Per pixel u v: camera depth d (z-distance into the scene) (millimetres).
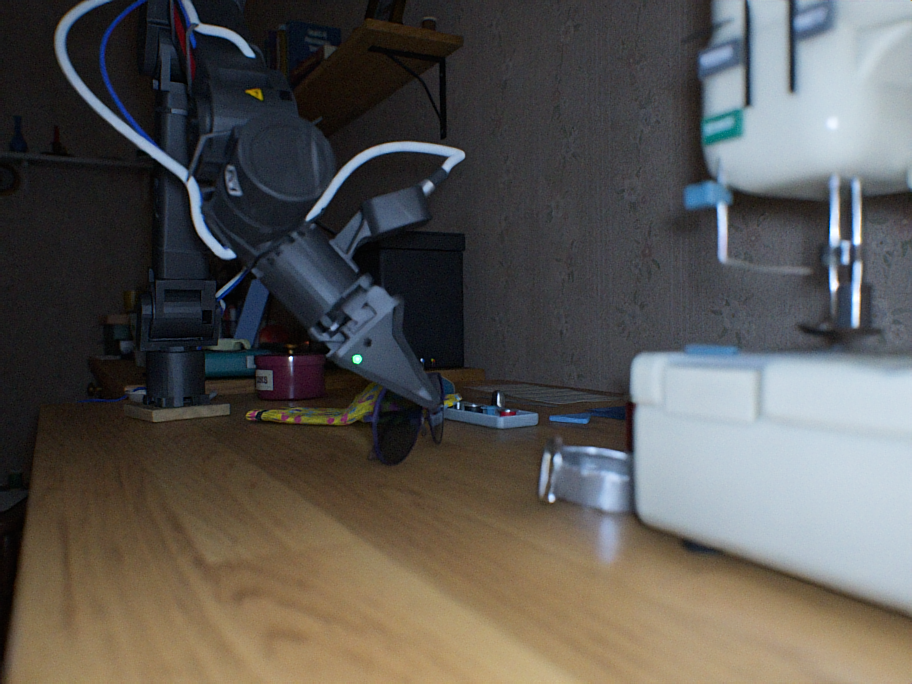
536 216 1272
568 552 331
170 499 441
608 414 804
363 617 261
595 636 243
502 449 597
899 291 731
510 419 709
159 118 749
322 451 599
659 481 331
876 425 244
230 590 289
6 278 3003
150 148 522
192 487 473
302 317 540
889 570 240
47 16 3058
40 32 3047
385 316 524
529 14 1277
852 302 346
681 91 976
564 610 265
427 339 1389
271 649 236
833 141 301
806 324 340
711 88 348
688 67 964
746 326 893
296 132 485
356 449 606
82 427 760
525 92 1293
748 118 328
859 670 217
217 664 226
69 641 244
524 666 222
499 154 1371
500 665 223
